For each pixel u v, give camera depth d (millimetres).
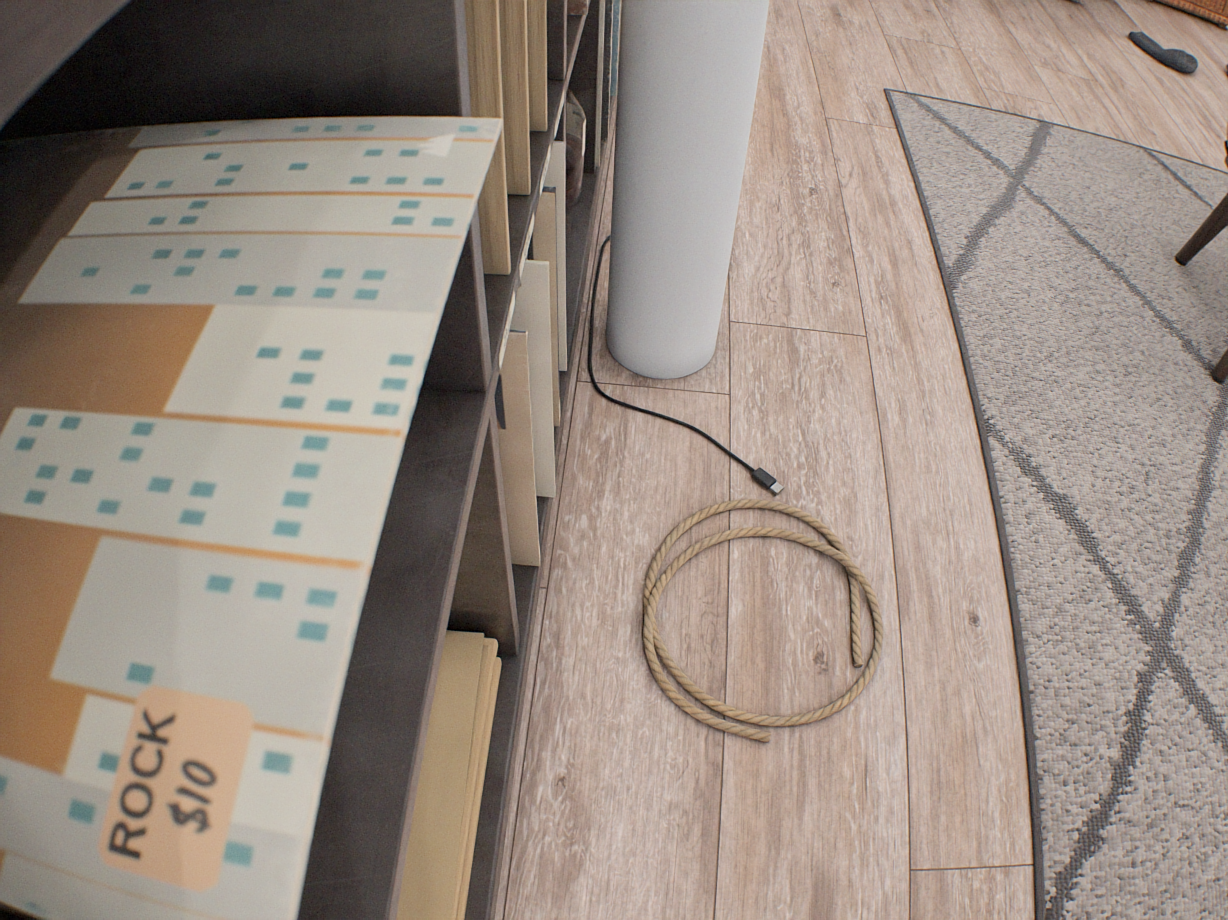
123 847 171
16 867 164
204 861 172
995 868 718
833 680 836
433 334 268
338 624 209
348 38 329
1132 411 1049
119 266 287
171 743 188
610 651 852
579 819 754
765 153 1354
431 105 356
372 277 281
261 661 202
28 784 177
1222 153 1544
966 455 1003
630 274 948
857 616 868
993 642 859
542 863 728
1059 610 874
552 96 704
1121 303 1179
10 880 162
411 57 336
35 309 274
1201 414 1053
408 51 334
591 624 869
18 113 354
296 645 205
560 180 768
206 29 323
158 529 222
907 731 804
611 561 911
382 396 251
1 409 247
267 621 208
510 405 656
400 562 441
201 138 336
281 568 217
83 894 163
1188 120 1617
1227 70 1840
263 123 341
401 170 317
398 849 357
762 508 953
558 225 814
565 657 848
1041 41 1763
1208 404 1065
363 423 245
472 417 497
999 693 825
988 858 724
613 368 1066
